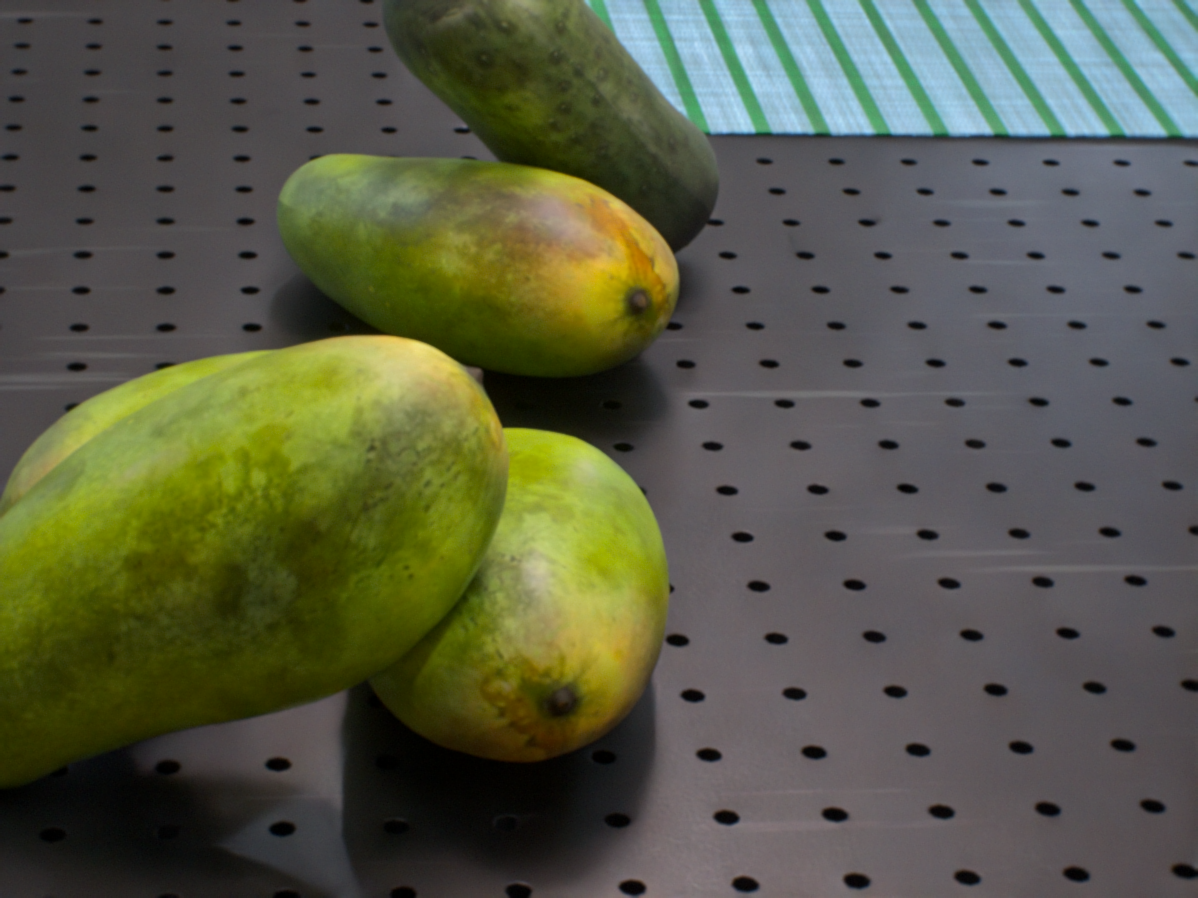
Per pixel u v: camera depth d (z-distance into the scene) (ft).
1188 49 3.749
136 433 2.135
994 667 2.461
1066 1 3.878
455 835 2.213
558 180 2.807
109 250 3.060
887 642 2.486
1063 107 3.552
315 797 2.245
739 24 3.732
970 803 2.289
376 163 2.894
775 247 3.163
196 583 2.093
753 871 2.196
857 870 2.205
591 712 2.181
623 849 2.211
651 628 2.235
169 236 3.098
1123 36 3.776
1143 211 3.305
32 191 3.176
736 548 2.606
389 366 2.112
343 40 3.615
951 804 2.286
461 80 2.786
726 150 3.387
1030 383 2.919
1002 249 3.193
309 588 2.088
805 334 2.985
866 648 2.475
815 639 2.483
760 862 2.206
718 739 2.345
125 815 2.211
